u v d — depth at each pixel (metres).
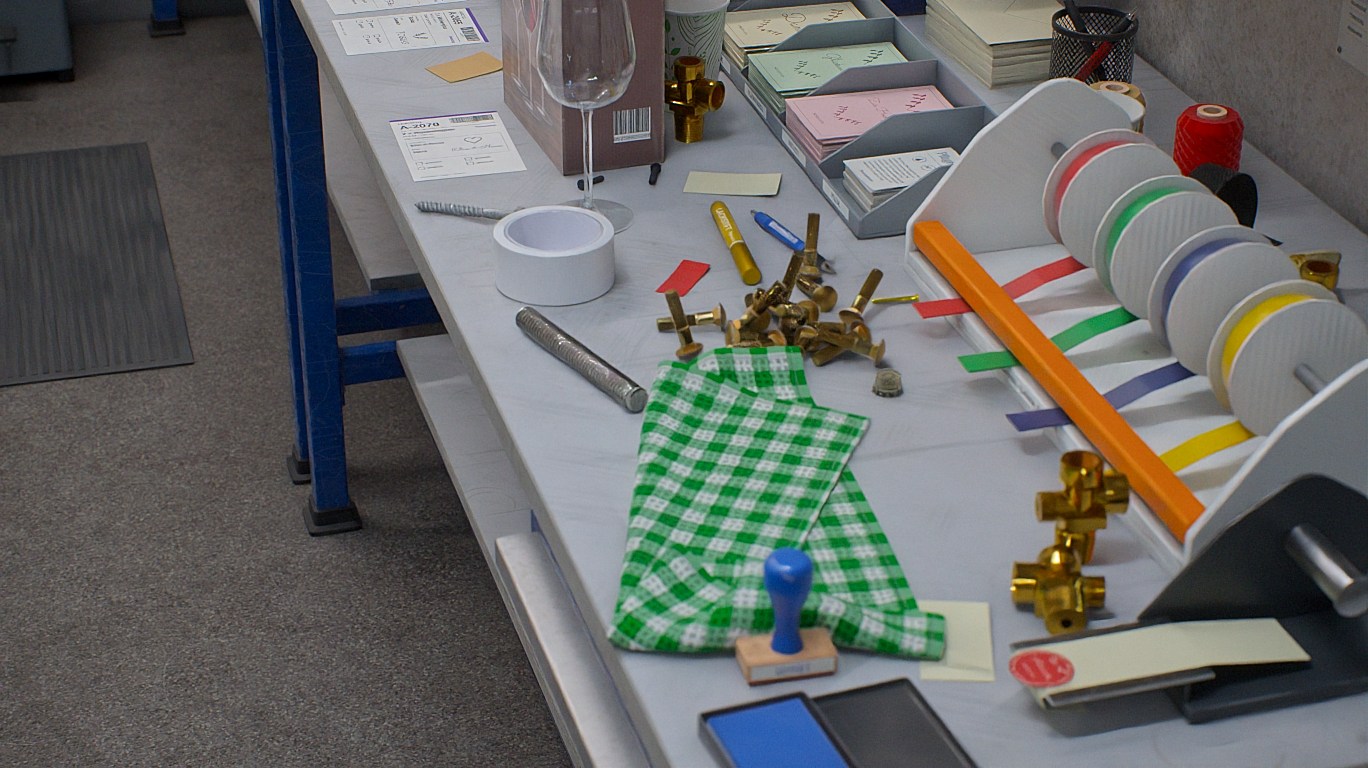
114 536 3.427
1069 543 1.700
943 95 2.374
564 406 1.904
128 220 4.316
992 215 2.105
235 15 5.226
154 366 3.851
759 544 1.721
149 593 3.303
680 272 2.106
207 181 4.477
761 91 2.420
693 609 1.641
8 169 4.509
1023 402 1.901
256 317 4.008
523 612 1.826
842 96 2.355
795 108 2.329
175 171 4.516
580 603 1.704
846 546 1.724
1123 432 1.771
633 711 1.591
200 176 4.496
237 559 3.376
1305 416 1.636
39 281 4.106
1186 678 1.543
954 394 1.923
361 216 3.682
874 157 2.244
